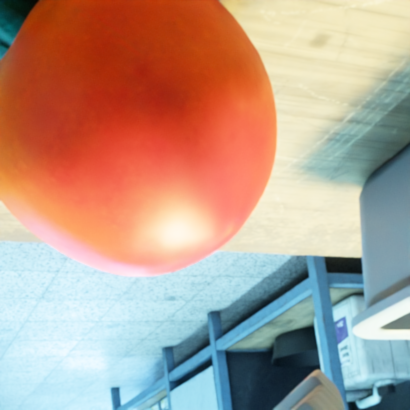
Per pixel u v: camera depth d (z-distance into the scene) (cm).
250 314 370.6
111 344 390.5
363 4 17.6
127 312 342.4
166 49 13.6
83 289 306.1
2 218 25.7
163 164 13.7
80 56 13.4
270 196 26.7
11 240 27.5
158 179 13.8
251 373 361.7
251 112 14.6
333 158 24.6
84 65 13.3
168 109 13.5
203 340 406.5
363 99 21.5
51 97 13.6
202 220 14.7
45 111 13.6
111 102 13.3
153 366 448.9
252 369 362.4
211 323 355.3
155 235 14.6
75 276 291.1
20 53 13.9
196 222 14.7
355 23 18.2
